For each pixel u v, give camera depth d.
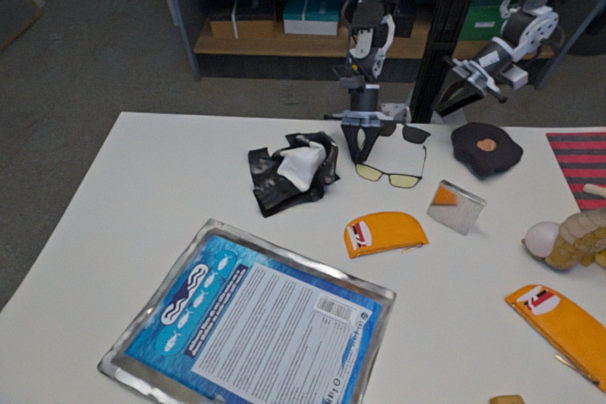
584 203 0.739
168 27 2.584
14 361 0.594
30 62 2.336
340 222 0.730
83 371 0.579
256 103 2.079
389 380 0.560
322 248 0.696
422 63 1.037
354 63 0.694
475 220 0.663
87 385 0.567
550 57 1.970
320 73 2.146
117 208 0.764
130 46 2.450
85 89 2.186
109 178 0.813
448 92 0.748
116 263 0.689
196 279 0.630
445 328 0.604
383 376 0.564
